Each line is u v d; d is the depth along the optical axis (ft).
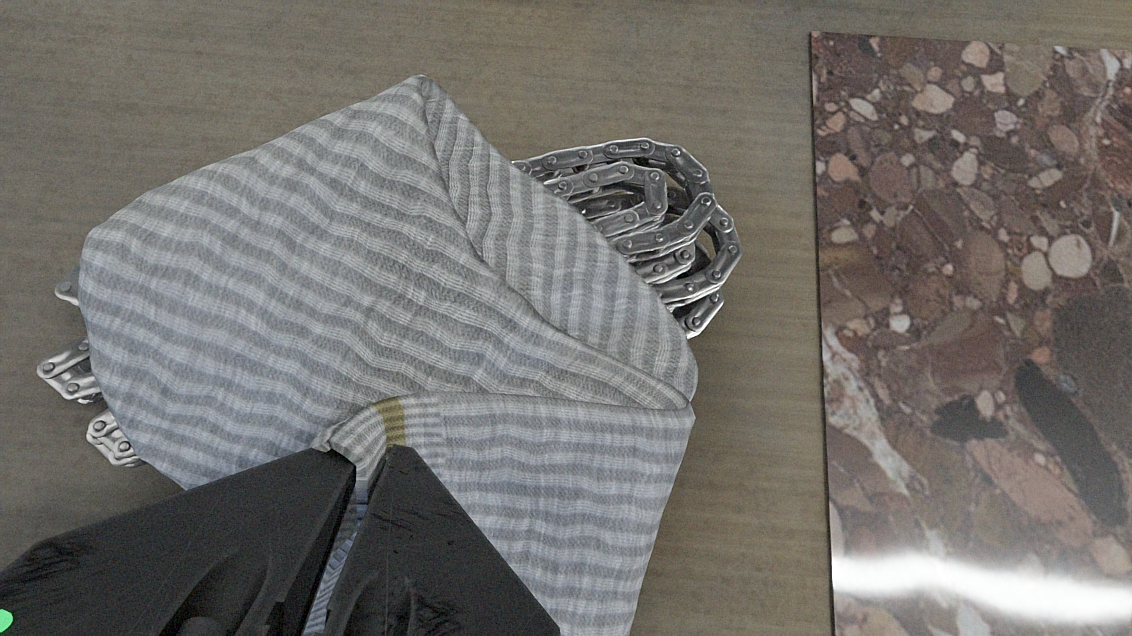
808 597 0.532
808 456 0.565
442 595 0.302
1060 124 0.661
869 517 0.547
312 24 0.693
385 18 0.696
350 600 0.284
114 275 0.448
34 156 0.643
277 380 0.465
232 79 0.672
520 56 0.684
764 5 0.706
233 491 0.341
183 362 0.459
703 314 0.551
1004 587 0.532
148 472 0.556
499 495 0.485
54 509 0.547
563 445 0.474
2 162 0.641
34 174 0.637
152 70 0.674
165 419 0.469
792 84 0.677
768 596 0.532
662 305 0.510
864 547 0.540
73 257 0.613
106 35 0.686
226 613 0.276
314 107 0.663
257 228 0.456
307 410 0.474
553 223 0.498
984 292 0.607
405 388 0.476
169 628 0.253
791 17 0.702
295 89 0.669
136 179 0.637
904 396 0.577
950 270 0.613
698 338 0.595
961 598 0.529
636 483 0.472
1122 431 0.570
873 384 0.580
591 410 0.472
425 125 0.469
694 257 0.538
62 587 0.254
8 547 0.538
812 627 0.525
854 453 0.562
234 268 0.453
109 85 0.668
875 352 0.589
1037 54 0.685
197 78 0.672
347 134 0.466
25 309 0.597
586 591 0.480
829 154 0.648
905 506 0.550
